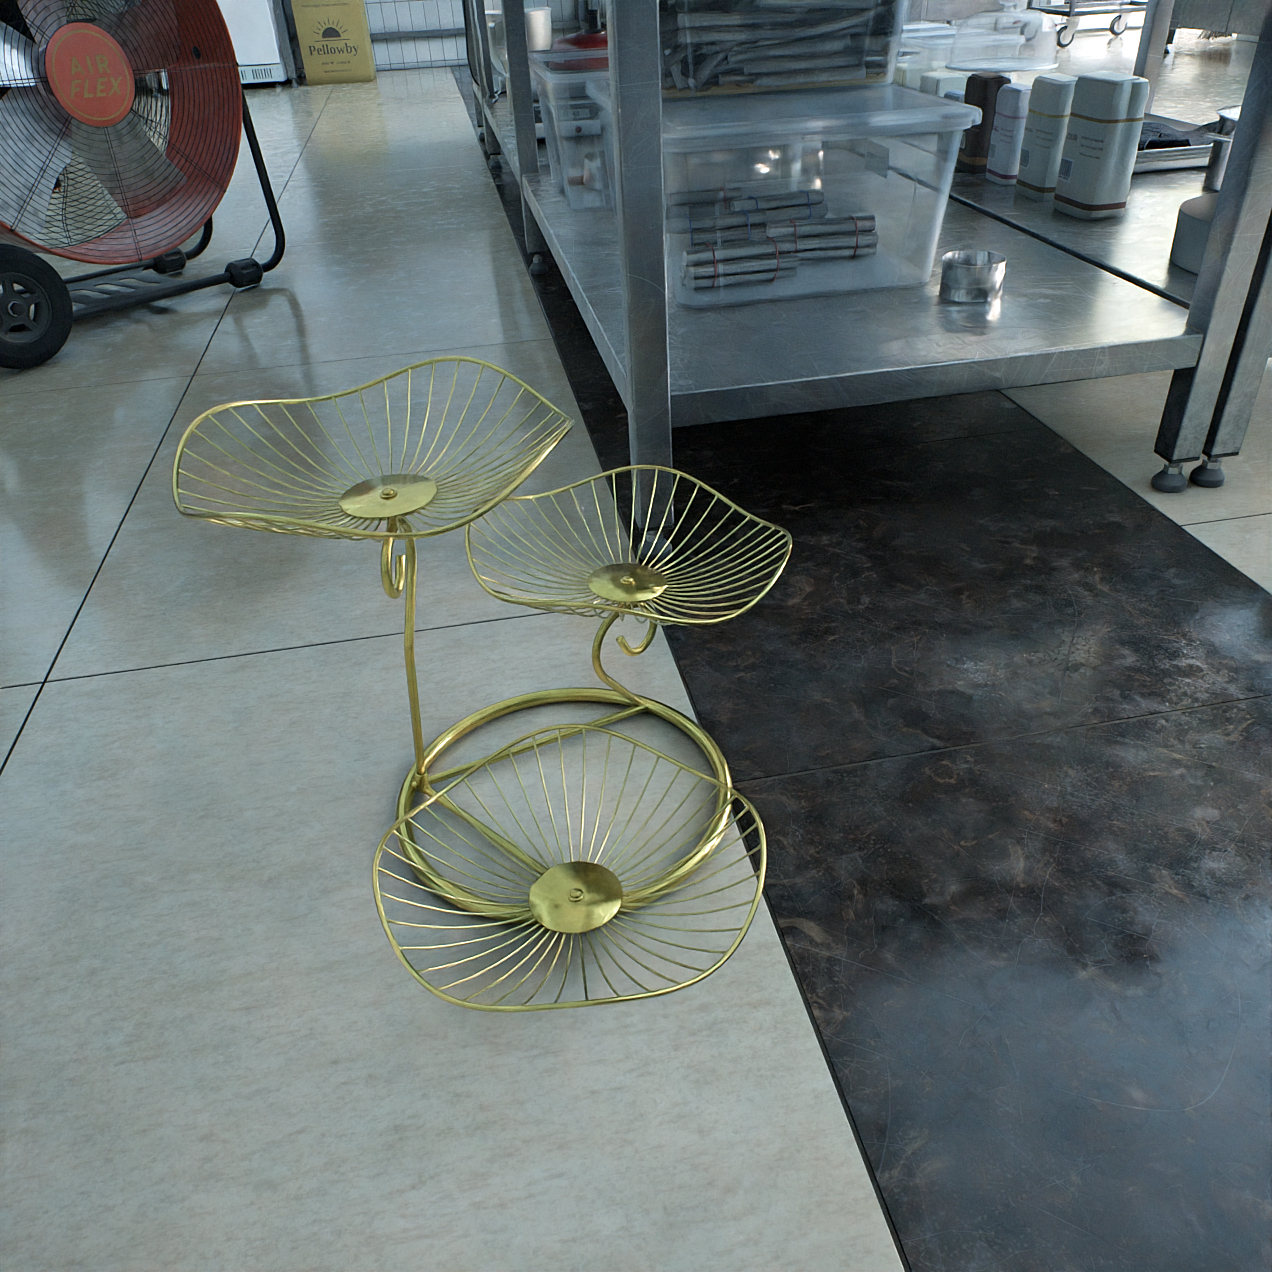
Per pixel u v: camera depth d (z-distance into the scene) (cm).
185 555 124.6
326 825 85.3
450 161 339.7
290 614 112.5
